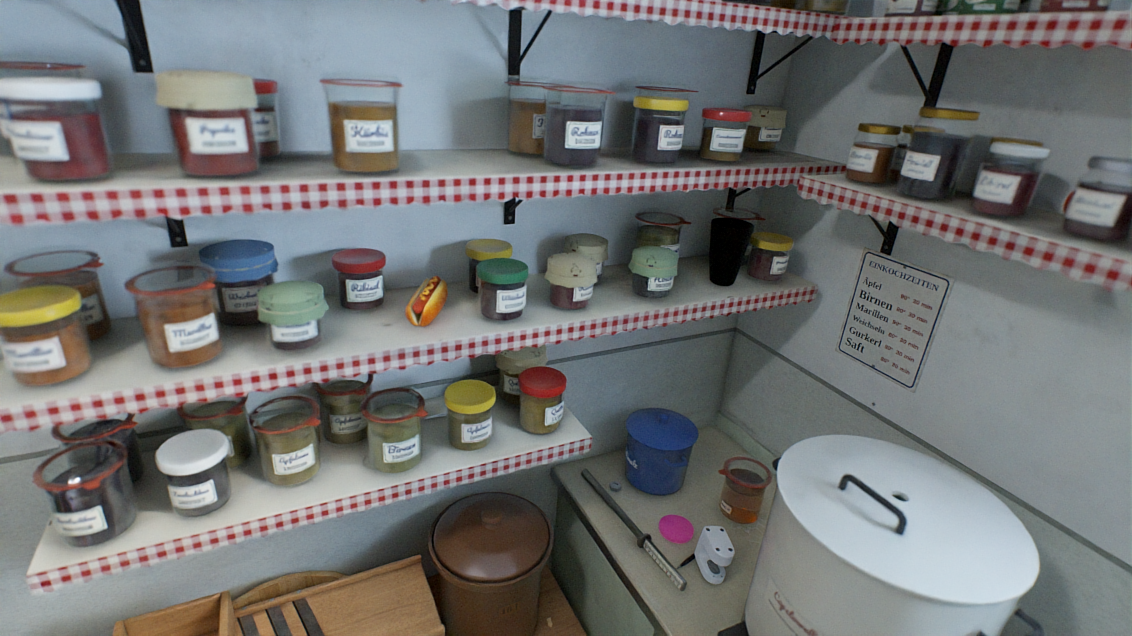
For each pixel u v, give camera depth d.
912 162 0.975
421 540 1.481
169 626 1.092
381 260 1.054
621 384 1.571
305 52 0.968
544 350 1.294
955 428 1.153
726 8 0.976
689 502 1.476
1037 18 0.770
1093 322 0.935
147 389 0.818
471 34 1.069
